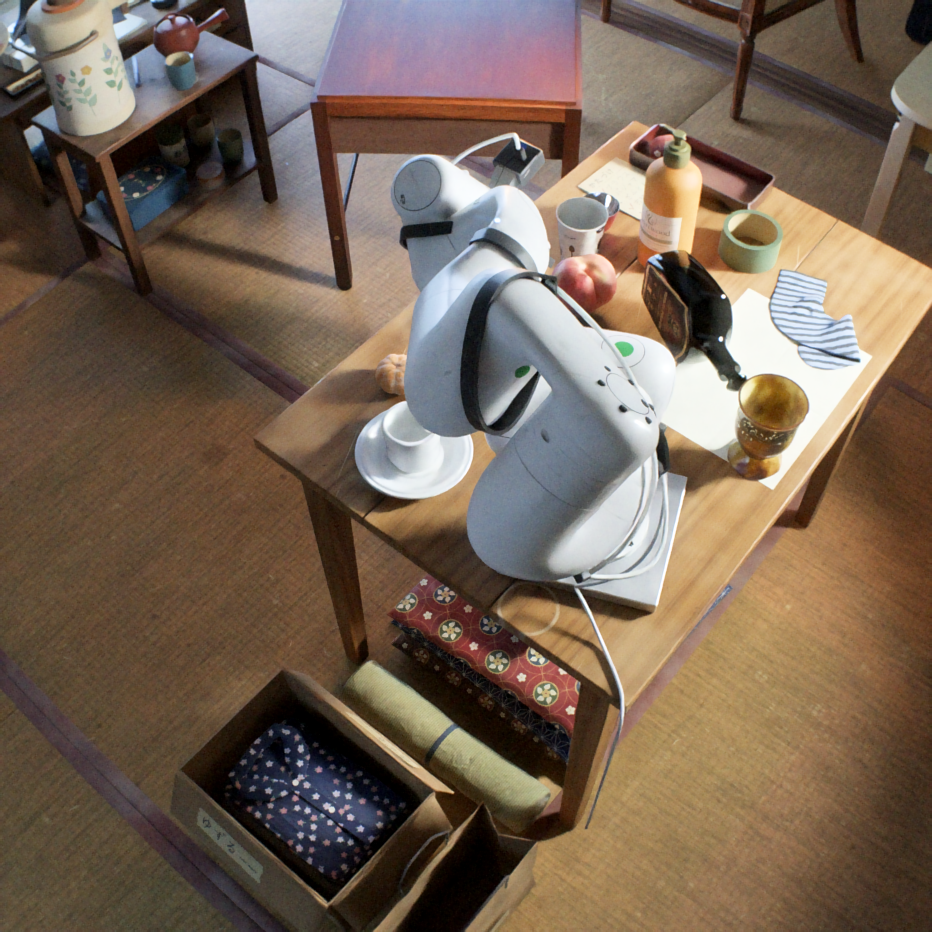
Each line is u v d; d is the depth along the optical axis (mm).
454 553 1277
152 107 2253
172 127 2538
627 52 3101
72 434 2298
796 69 3042
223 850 1597
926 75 2163
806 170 2750
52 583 2075
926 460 2173
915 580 2004
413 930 1653
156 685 1939
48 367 2420
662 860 1711
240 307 2506
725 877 1686
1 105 2496
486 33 2184
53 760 1851
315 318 2474
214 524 2147
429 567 1269
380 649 1971
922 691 1864
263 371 2382
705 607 1221
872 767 1784
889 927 1608
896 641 1929
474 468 1350
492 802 1716
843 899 1646
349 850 1580
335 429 1394
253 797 1619
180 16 2351
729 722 1854
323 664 1957
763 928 1628
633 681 1170
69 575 2085
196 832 1632
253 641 1989
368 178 2770
